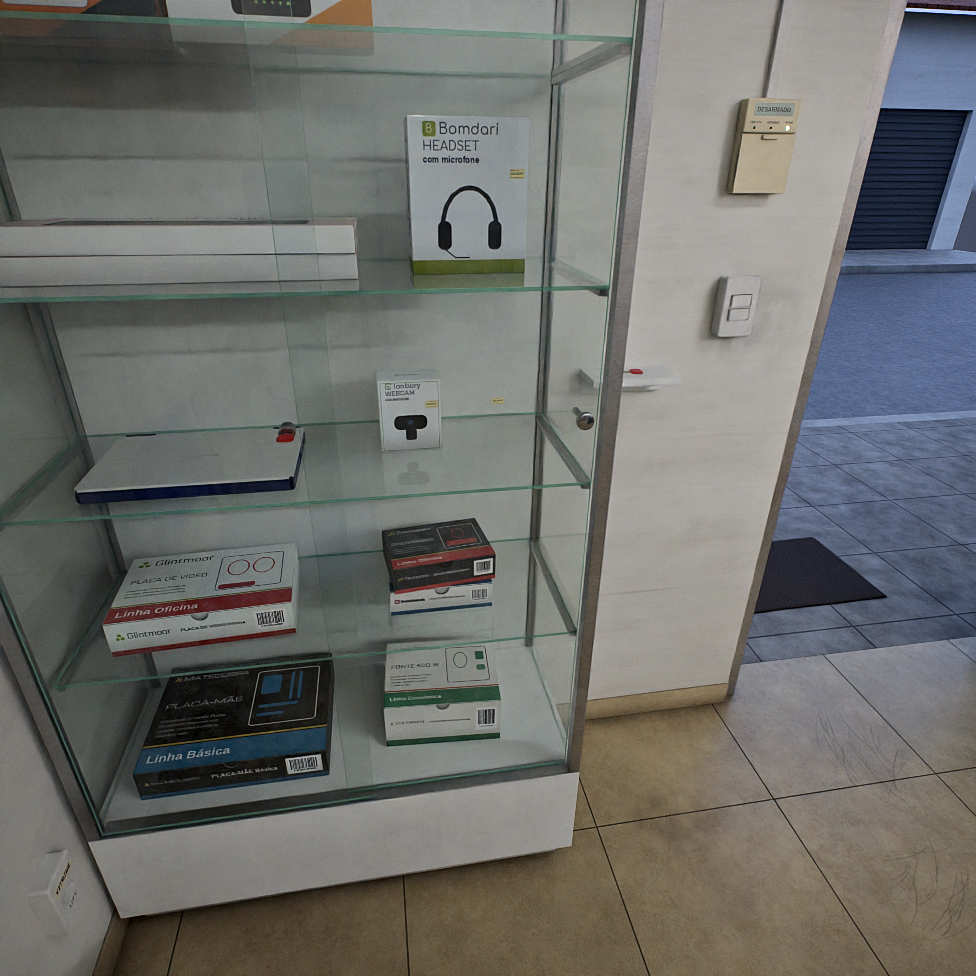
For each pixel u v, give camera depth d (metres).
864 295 8.689
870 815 1.502
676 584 1.598
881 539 2.633
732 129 1.136
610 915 1.296
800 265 1.273
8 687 0.951
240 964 1.211
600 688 1.720
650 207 1.173
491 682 1.315
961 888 1.350
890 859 1.406
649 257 1.215
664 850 1.421
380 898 1.323
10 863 0.927
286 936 1.256
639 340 1.288
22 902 0.948
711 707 1.801
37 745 1.016
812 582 2.345
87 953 1.124
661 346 1.301
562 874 1.370
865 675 1.920
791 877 1.368
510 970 1.205
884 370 5.393
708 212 1.195
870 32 1.103
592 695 1.727
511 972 1.202
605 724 1.743
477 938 1.255
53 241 0.810
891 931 1.272
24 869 0.959
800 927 1.278
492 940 1.252
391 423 1.078
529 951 1.235
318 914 1.293
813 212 1.229
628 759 1.640
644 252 1.209
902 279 10.024
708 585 1.618
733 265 1.250
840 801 1.535
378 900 1.319
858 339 6.390
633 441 1.391
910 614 2.187
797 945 1.248
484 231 0.927
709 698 1.800
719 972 1.205
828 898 1.329
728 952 1.236
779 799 1.538
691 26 1.054
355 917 1.289
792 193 1.206
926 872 1.380
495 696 1.280
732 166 1.155
